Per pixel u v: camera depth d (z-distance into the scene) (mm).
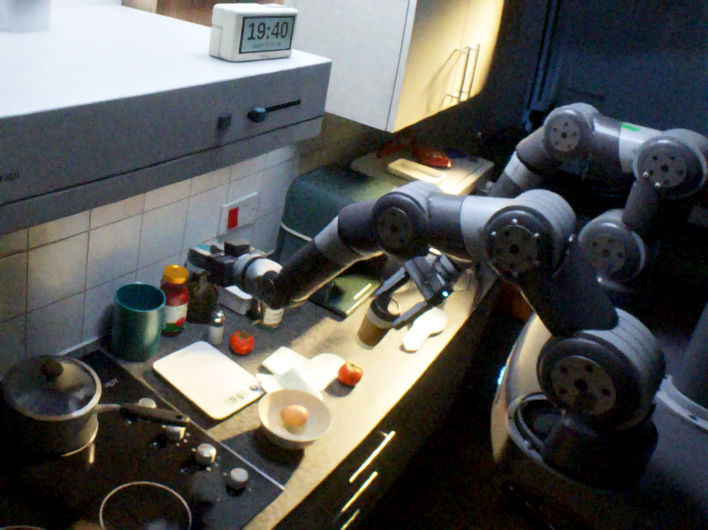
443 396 1755
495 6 1760
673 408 580
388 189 1509
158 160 620
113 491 899
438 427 2045
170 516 853
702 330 573
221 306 1487
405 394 1168
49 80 595
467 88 1718
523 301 2094
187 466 965
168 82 626
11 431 993
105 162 571
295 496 901
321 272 825
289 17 779
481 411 2144
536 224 548
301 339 1360
